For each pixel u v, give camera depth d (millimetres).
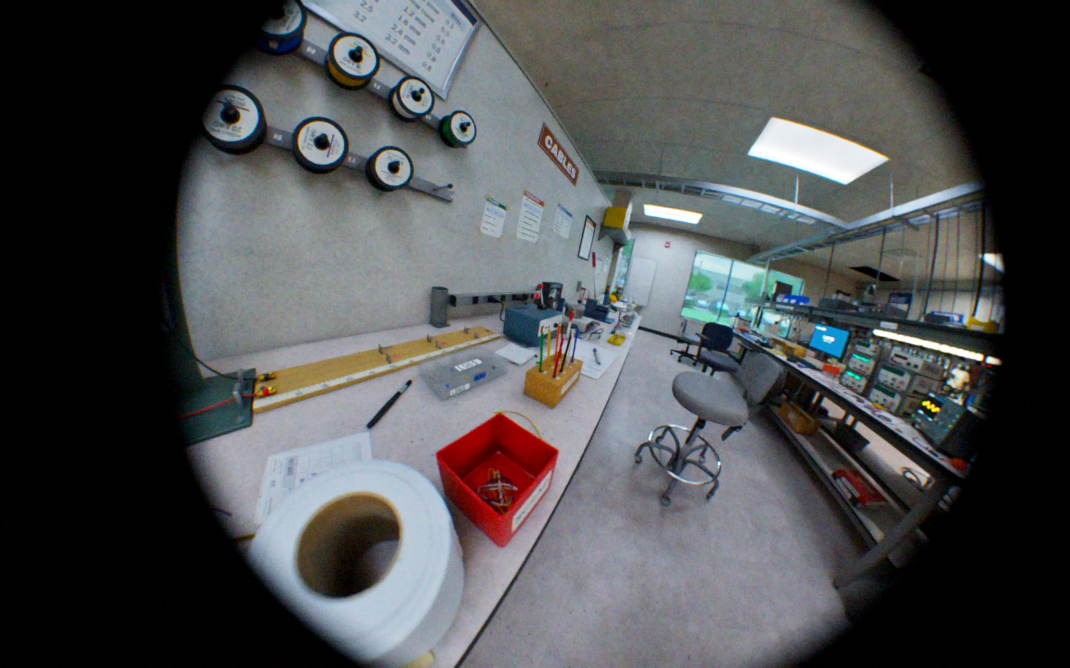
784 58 485
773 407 1584
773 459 1085
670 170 2190
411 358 425
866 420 485
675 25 570
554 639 226
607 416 1536
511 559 130
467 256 803
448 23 306
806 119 758
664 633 238
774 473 947
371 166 313
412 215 532
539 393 429
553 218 1365
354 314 429
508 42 815
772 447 1224
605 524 680
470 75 481
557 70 1065
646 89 1111
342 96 217
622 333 1132
